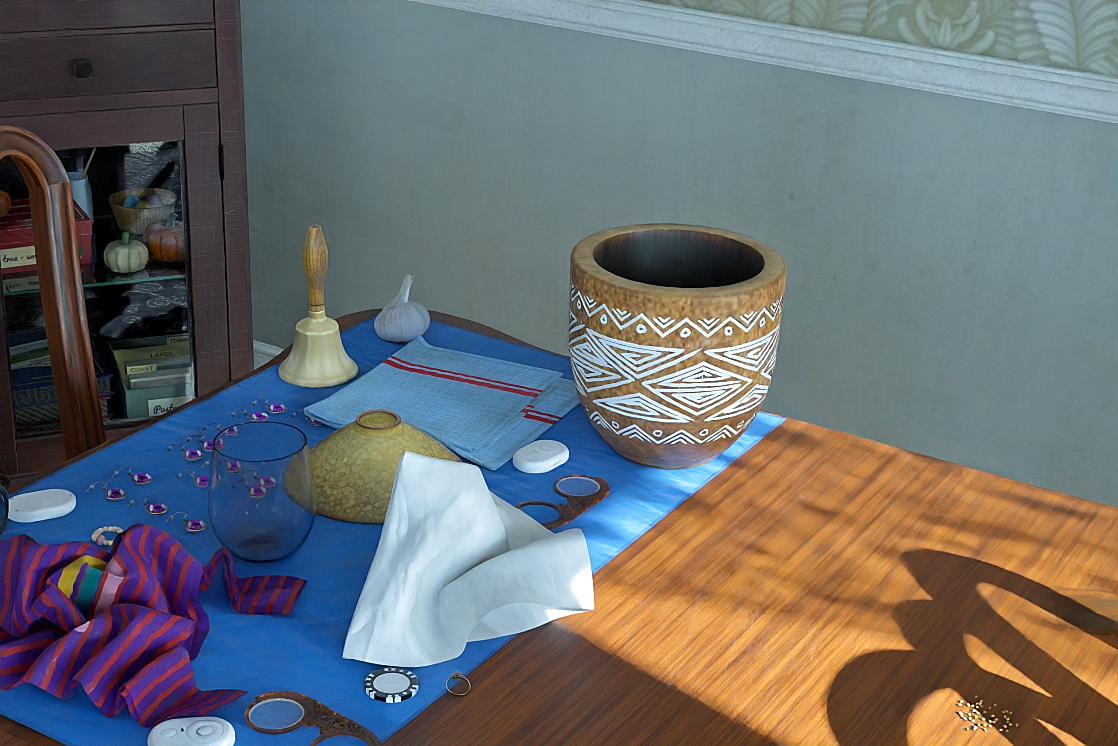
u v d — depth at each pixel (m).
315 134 3.364
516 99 3.094
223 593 1.441
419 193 3.277
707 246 1.712
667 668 1.365
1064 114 2.591
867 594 1.478
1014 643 1.417
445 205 3.254
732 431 1.641
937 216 2.748
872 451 1.728
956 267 2.759
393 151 3.277
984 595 1.484
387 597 1.357
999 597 1.482
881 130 2.751
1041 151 2.627
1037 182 2.646
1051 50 2.571
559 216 3.127
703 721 1.302
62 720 1.275
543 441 1.691
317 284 1.804
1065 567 1.532
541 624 1.414
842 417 2.956
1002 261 2.716
